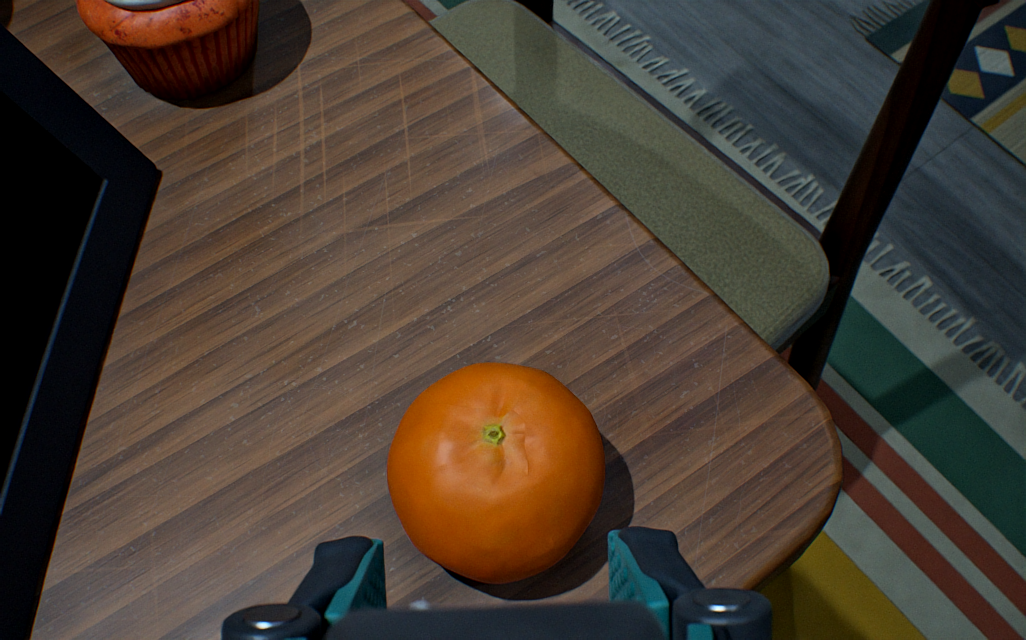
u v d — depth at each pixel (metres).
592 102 0.813
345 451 0.352
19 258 0.344
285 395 0.363
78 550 0.333
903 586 1.089
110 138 0.388
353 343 0.374
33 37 0.455
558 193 0.408
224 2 0.395
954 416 1.192
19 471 0.326
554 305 0.382
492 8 0.867
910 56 0.624
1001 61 1.487
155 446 0.353
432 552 0.304
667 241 0.746
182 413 0.359
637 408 0.361
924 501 1.139
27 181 0.352
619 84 0.825
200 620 0.322
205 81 0.426
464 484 0.293
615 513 0.342
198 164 0.416
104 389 0.364
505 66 0.832
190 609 0.324
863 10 1.539
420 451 0.300
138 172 0.400
